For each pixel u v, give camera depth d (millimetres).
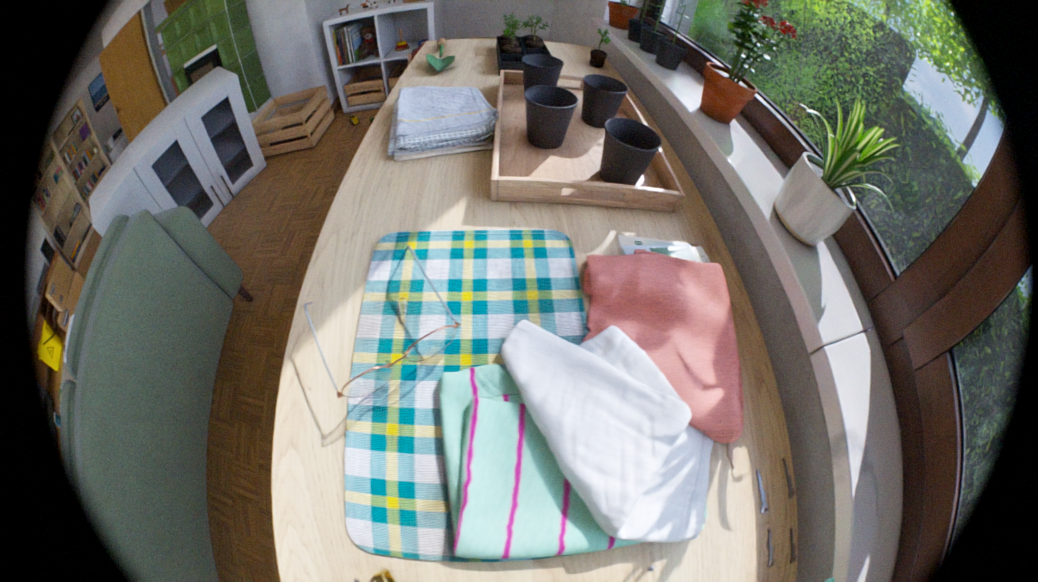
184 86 990
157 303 472
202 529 366
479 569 193
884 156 165
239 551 475
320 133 1701
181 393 524
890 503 114
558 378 276
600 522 203
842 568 95
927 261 162
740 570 180
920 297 176
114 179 441
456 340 309
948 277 122
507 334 312
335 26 1391
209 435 704
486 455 242
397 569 181
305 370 272
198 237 673
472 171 453
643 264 357
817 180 258
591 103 507
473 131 472
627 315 336
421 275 346
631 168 409
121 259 315
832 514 178
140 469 223
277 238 1256
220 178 1208
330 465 226
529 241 385
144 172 610
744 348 332
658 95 663
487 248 374
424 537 202
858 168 206
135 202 612
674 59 592
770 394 299
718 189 498
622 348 294
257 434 779
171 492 314
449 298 334
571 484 236
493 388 282
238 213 1327
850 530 119
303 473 214
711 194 520
